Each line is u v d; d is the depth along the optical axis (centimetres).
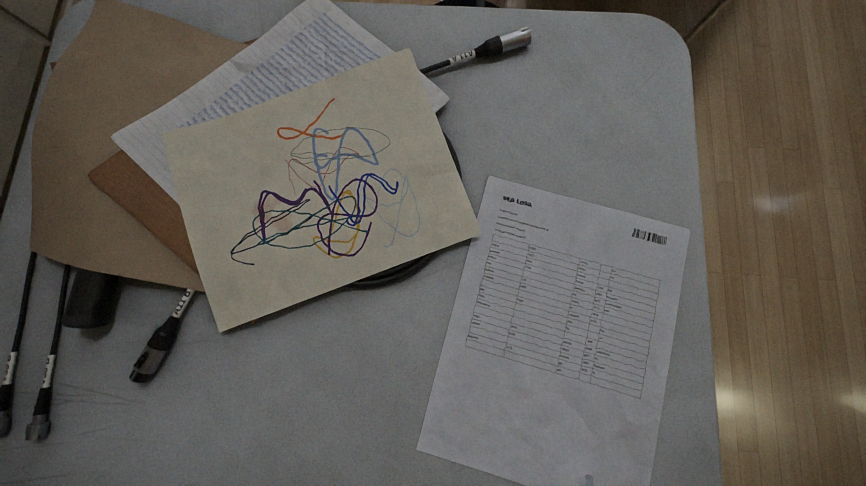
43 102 32.7
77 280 32.3
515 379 32.9
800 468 96.4
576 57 38.8
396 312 34.3
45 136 32.6
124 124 34.4
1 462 32.7
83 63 33.9
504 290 34.4
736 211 109.5
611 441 31.7
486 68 38.8
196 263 33.4
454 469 31.7
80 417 33.2
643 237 35.0
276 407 33.0
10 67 39.5
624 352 33.1
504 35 37.3
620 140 36.9
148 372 32.5
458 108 38.0
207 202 34.4
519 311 34.0
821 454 96.9
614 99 37.8
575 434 31.8
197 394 33.4
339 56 38.0
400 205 34.7
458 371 33.1
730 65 118.4
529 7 124.2
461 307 34.2
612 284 34.2
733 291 105.2
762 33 120.2
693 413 32.1
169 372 33.8
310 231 34.0
